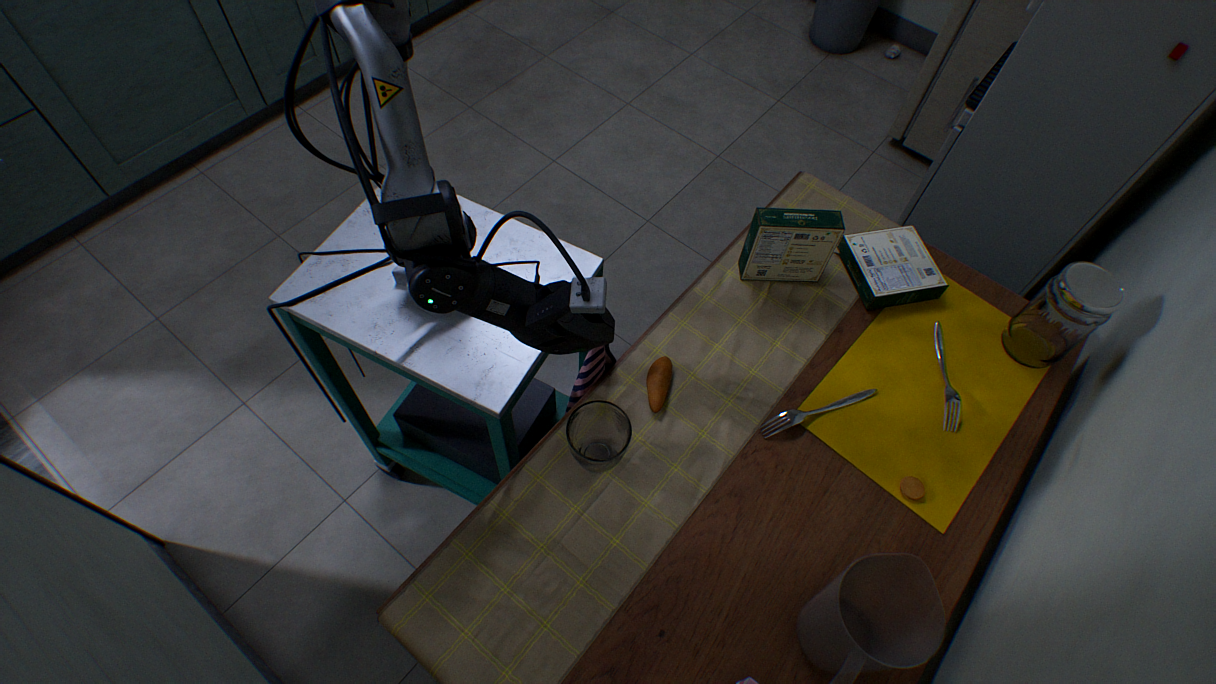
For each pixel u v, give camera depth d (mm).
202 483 1604
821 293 1081
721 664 785
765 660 790
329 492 1611
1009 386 1008
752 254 1030
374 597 1493
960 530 887
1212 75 1134
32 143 1720
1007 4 1843
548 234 652
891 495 907
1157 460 673
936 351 1032
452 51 2518
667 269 2029
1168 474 637
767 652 795
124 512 1557
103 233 1979
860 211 1180
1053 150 1386
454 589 811
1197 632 465
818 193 1199
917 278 1060
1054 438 992
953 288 1101
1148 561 574
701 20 2715
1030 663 641
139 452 1635
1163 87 1191
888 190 2263
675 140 2331
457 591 810
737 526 873
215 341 1810
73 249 1942
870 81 2570
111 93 1809
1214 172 1118
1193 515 558
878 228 1162
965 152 1512
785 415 962
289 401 1730
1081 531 723
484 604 804
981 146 1479
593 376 961
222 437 1668
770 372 997
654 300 1966
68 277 1890
